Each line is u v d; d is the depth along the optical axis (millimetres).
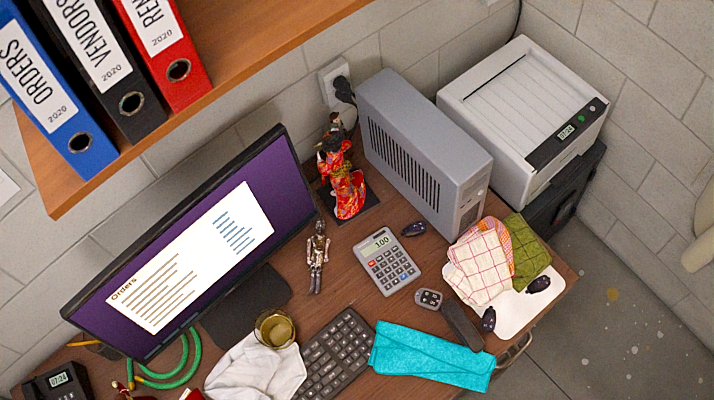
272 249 1153
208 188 899
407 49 1379
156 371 1161
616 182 1730
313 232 1318
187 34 570
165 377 1142
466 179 1031
